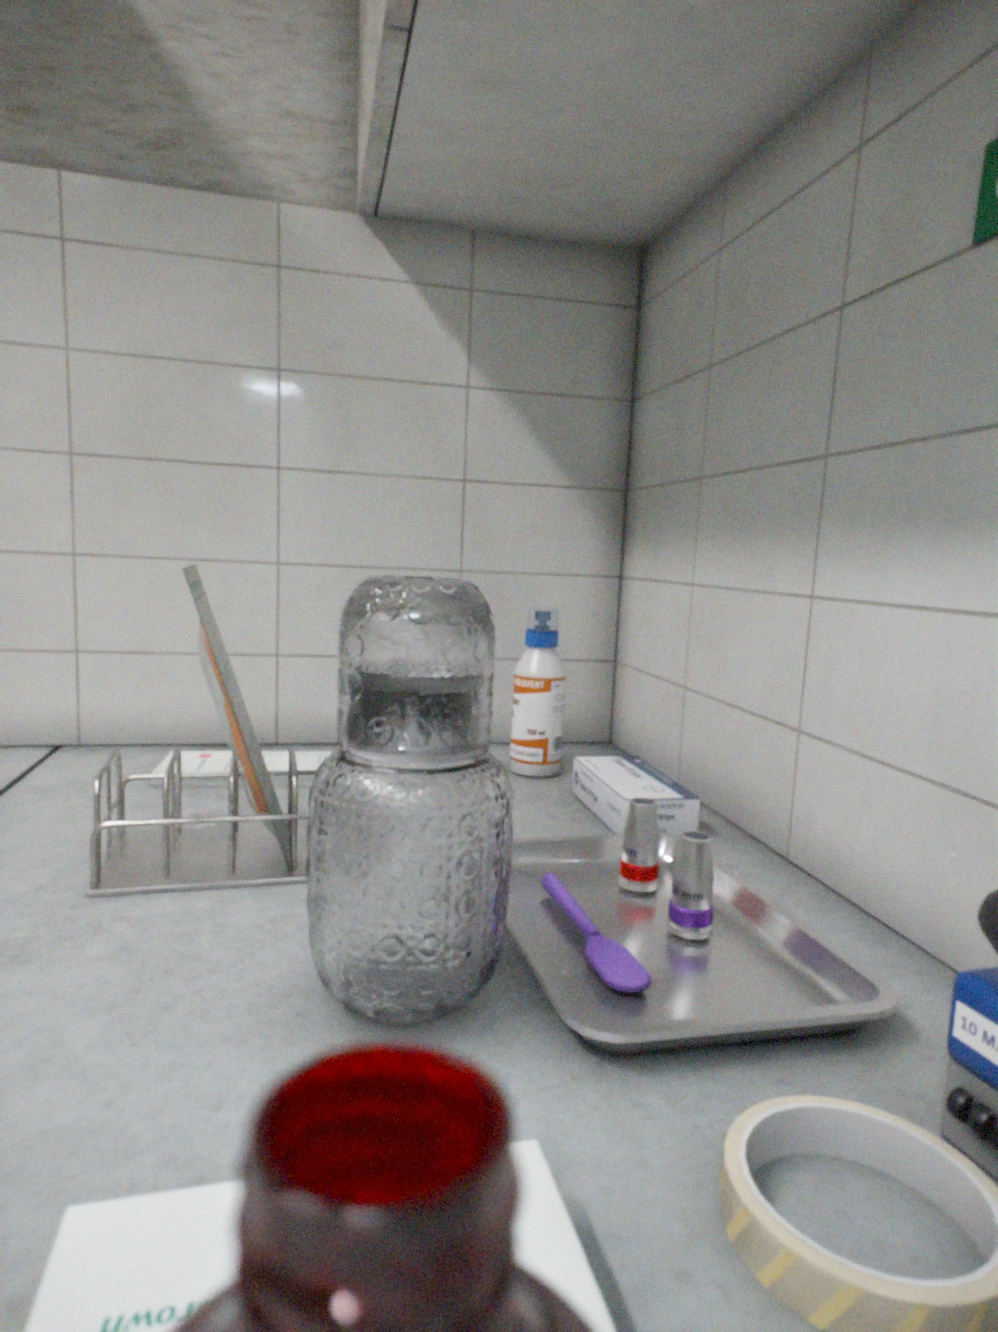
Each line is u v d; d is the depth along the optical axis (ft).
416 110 2.223
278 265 2.883
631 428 3.217
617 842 2.043
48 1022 1.298
